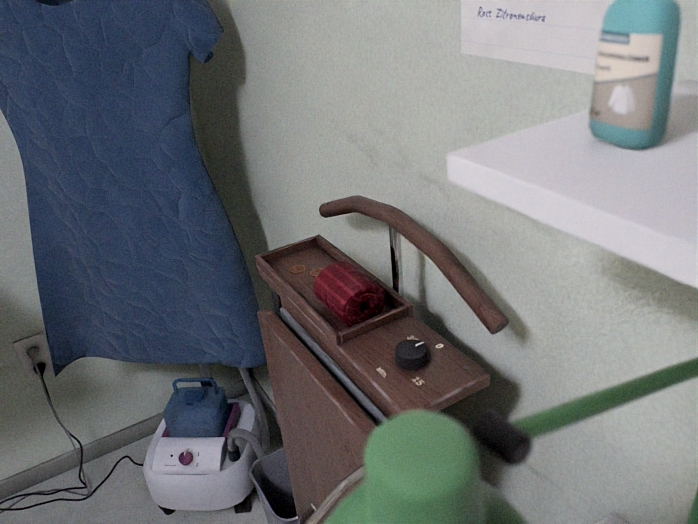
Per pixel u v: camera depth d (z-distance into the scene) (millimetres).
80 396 1951
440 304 916
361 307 823
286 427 1060
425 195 857
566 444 756
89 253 1457
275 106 1241
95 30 1189
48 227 1452
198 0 1169
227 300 1454
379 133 914
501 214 726
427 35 741
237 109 1456
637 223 275
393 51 815
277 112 1241
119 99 1254
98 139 1300
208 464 1683
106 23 1181
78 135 1301
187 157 1302
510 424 262
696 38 462
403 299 833
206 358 1571
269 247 1582
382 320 803
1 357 1780
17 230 1671
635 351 611
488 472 949
